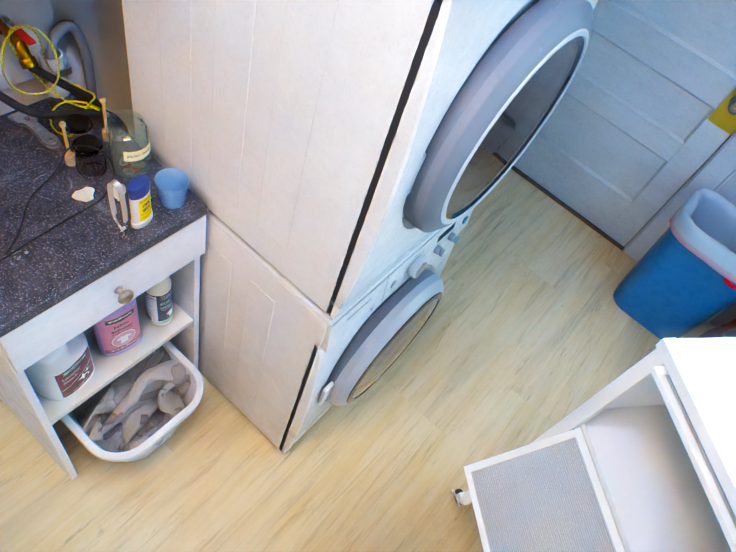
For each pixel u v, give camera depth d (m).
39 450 1.701
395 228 1.020
